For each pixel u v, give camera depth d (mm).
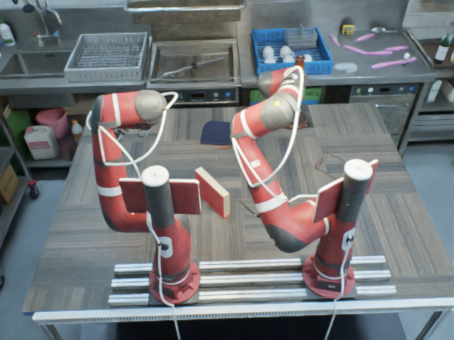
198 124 2469
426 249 1817
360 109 2546
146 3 2383
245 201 2032
